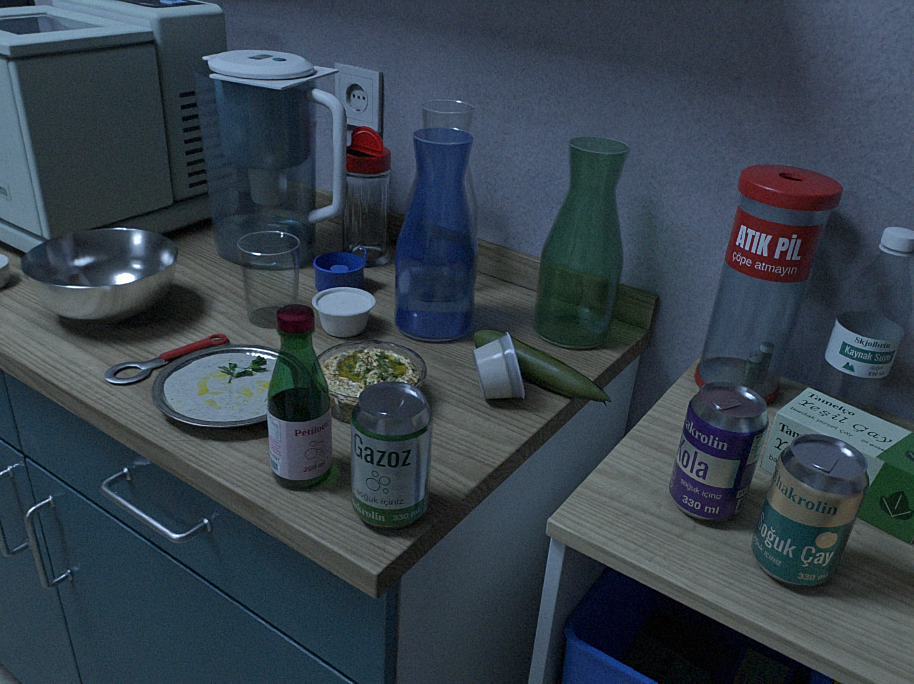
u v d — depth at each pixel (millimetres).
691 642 1062
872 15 774
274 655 833
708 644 1061
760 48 841
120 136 1056
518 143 1050
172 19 1062
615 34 923
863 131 816
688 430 687
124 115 1050
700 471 685
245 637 855
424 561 712
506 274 1121
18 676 1428
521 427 824
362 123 1176
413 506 666
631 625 1020
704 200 937
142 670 1066
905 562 686
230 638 877
